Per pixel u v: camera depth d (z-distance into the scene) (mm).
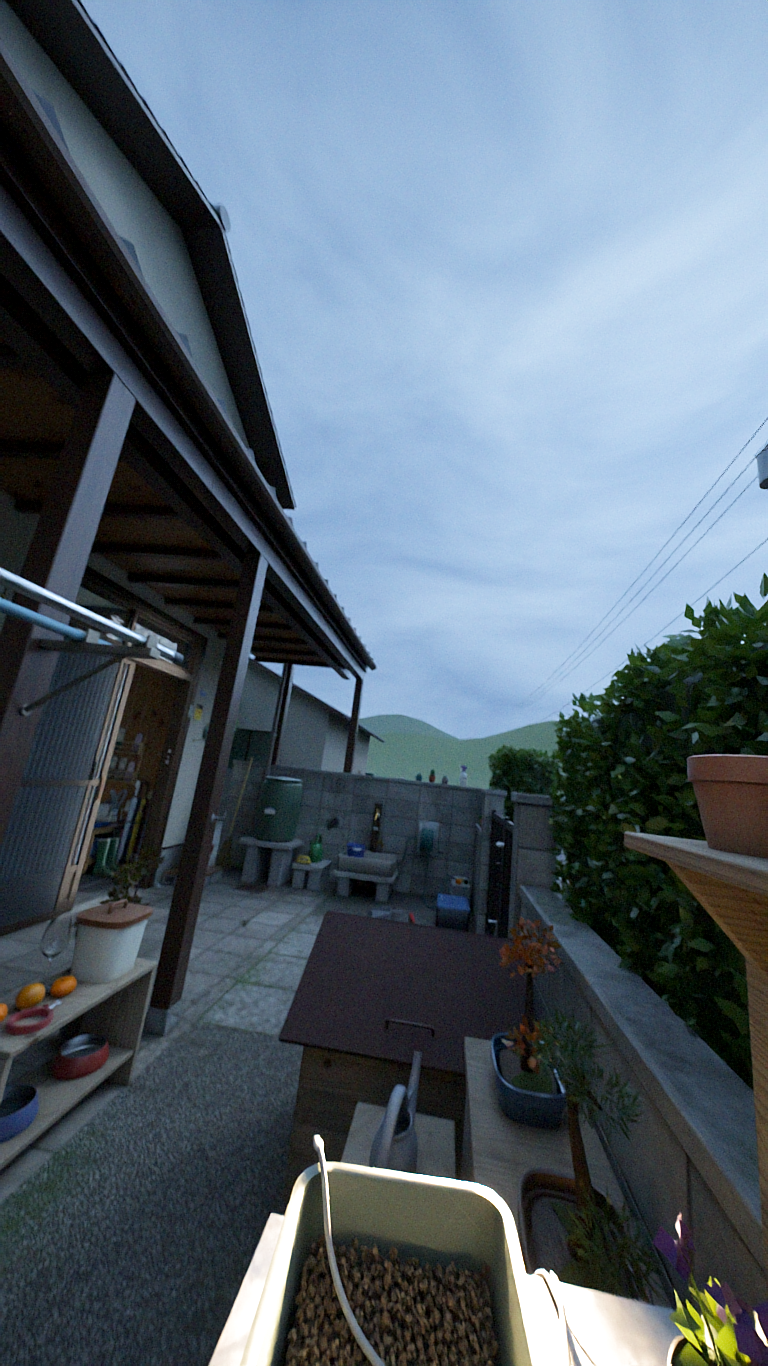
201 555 2832
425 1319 337
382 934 1542
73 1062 1465
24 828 2740
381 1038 1231
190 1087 1631
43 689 1220
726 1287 292
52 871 2964
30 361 1364
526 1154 776
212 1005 2187
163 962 1983
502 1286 350
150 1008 1944
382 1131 820
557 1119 844
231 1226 1162
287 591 2938
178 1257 1076
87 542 1321
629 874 1122
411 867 4834
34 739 2757
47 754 2854
